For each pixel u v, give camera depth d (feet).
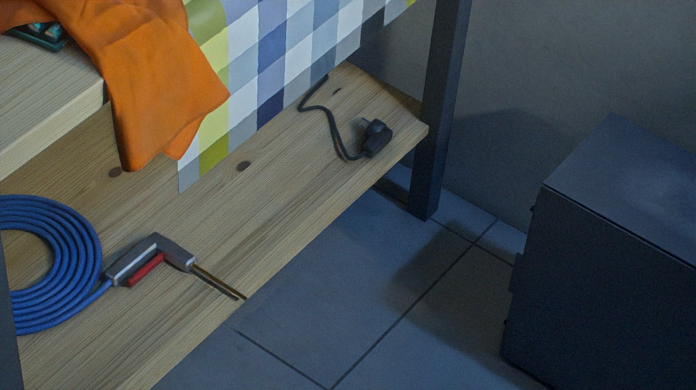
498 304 7.963
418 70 8.100
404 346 7.722
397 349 7.705
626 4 6.953
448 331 7.811
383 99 7.963
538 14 7.328
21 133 4.555
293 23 5.505
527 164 7.993
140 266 7.036
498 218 8.395
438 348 7.728
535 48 7.471
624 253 6.657
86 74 4.759
